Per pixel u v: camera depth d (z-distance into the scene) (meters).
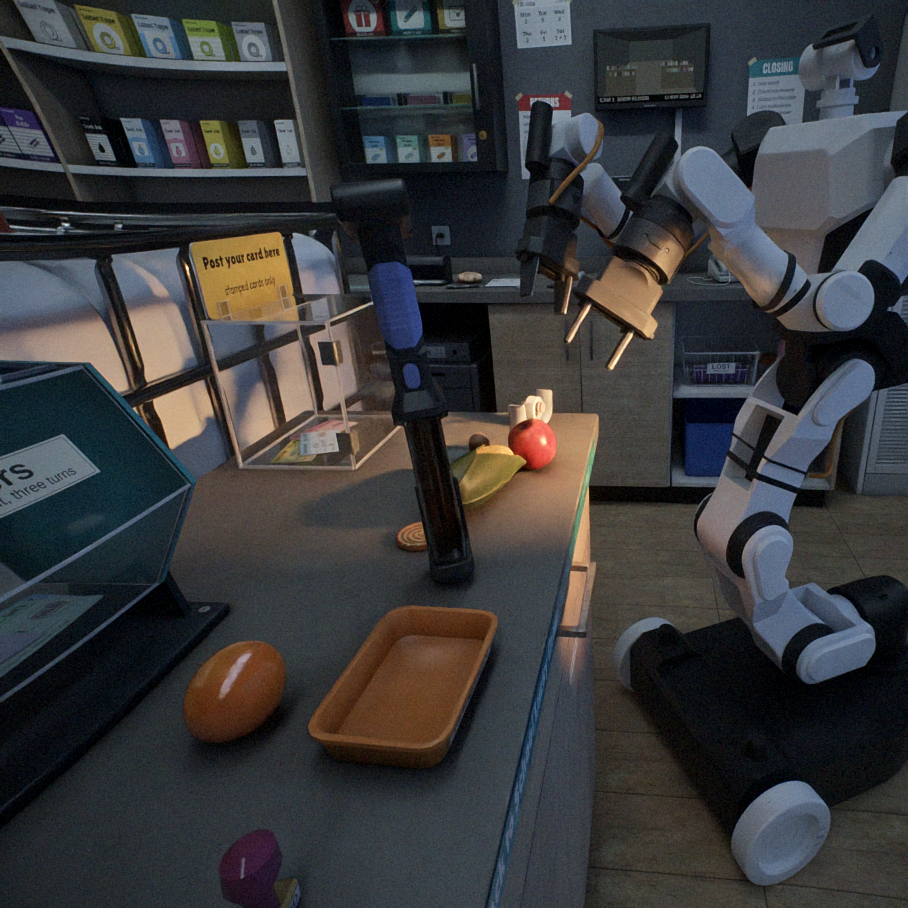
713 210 0.807
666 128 2.534
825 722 1.377
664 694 1.444
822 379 1.154
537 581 0.603
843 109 1.018
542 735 0.639
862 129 0.937
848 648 1.389
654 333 2.352
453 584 0.603
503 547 0.662
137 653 0.514
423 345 0.522
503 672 0.493
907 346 1.198
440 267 2.511
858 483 2.698
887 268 0.864
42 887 0.370
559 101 2.526
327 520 0.729
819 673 1.379
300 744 0.437
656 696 1.482
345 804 0.394
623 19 2.411
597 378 2.438
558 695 0.757
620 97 2.444
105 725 0.453
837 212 0.979
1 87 2.723
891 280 0.862
